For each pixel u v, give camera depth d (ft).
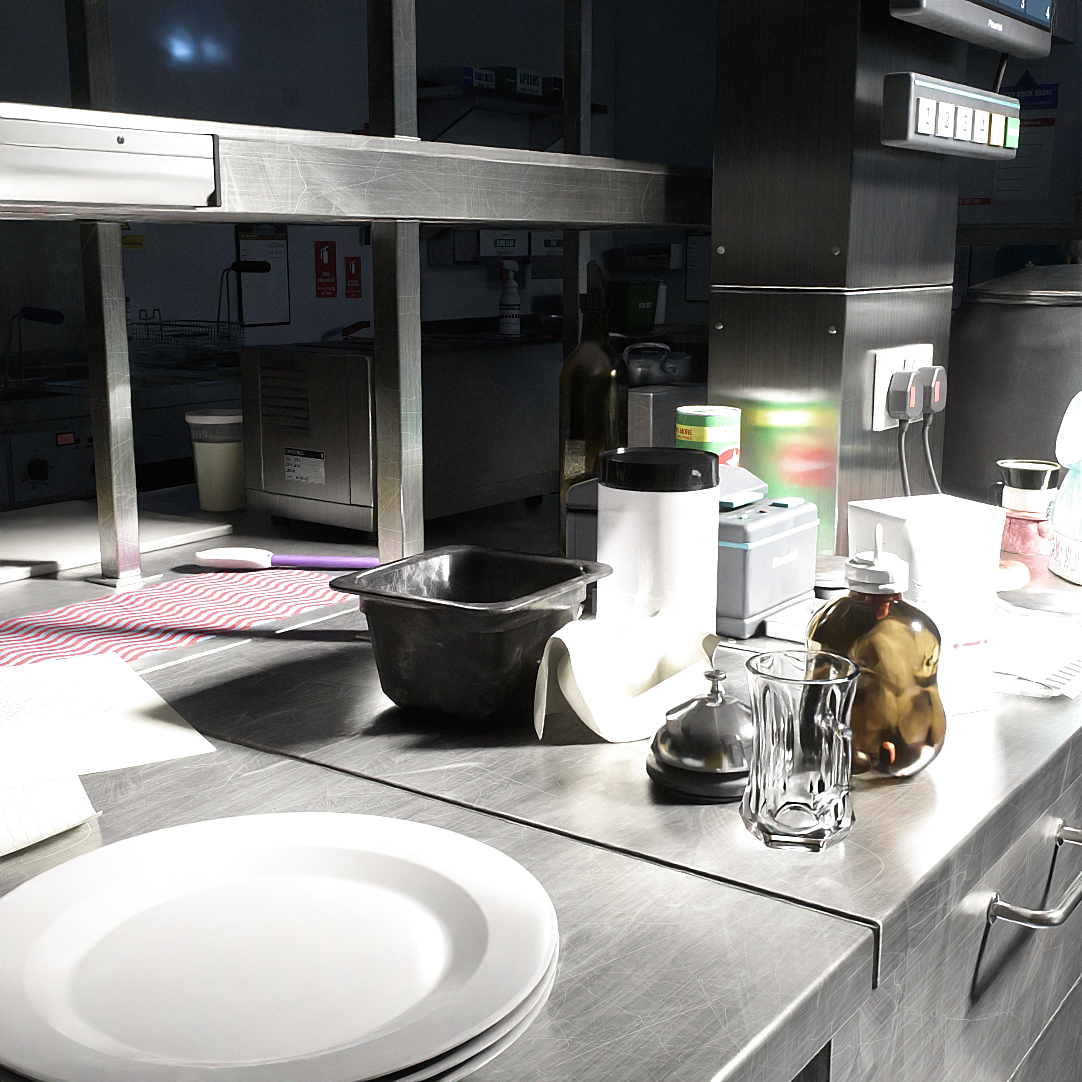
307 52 15.862
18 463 10.275
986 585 3.459
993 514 3.445
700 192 5.156
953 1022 3.118
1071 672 3.749
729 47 4.893
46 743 3.293
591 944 2.358
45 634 4.214
